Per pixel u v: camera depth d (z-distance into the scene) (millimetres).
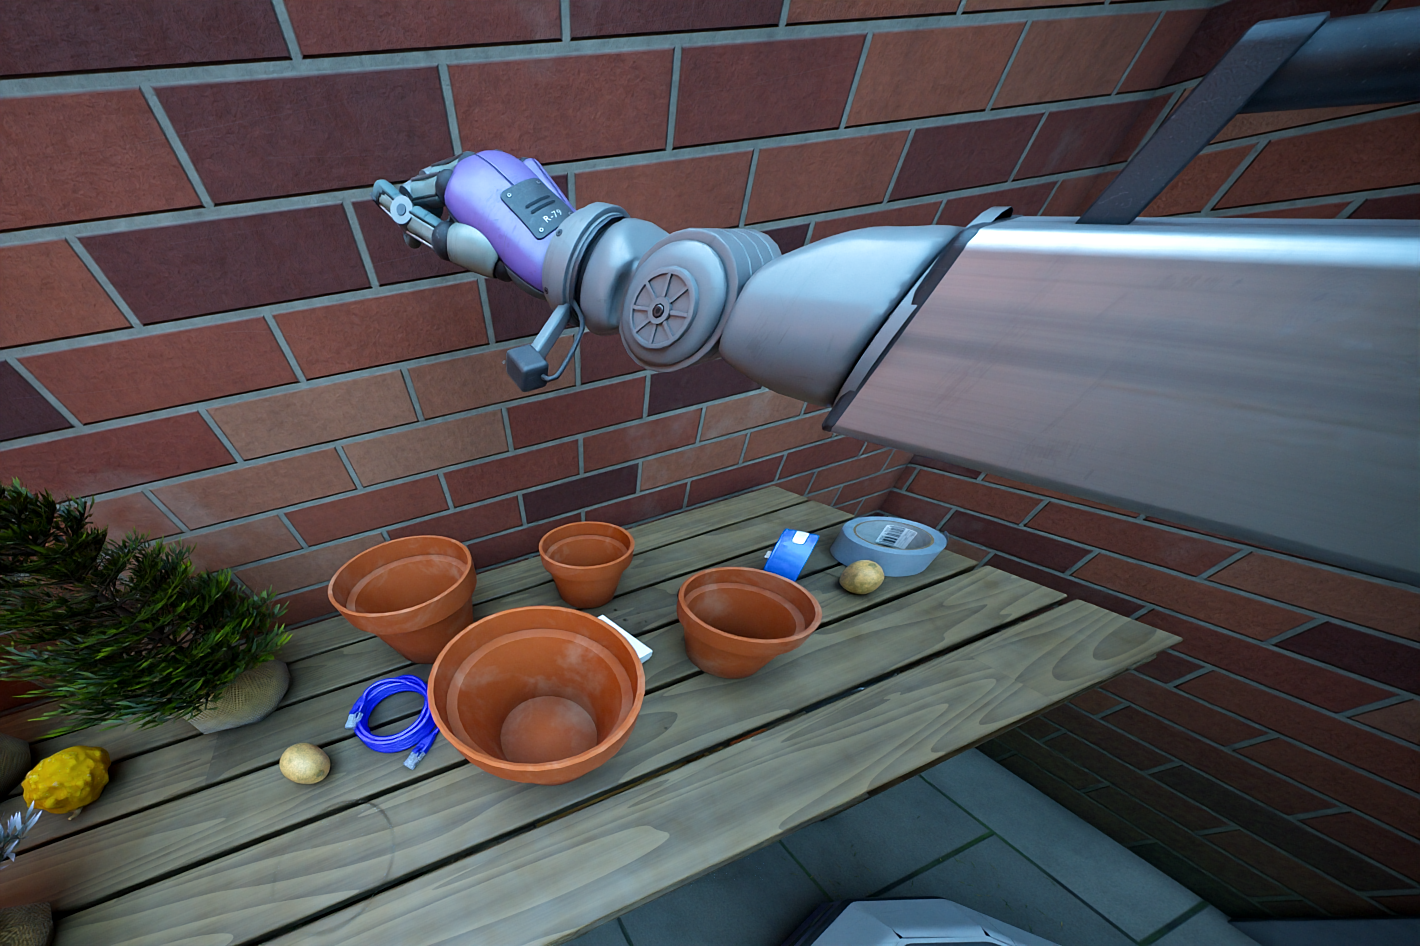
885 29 382
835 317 154
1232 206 496
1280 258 92
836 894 842
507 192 231
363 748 427
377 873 330
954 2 385
